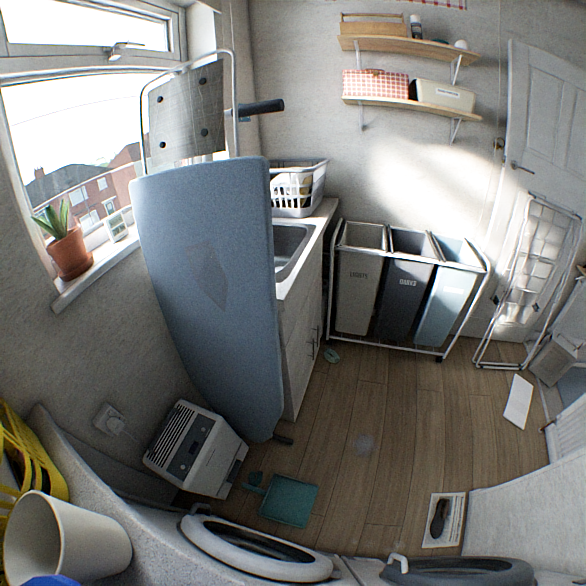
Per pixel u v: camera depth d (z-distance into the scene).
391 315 1.245
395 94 0.687
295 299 0.749
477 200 0.975
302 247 0.793
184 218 0.438
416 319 1.319
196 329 0.615
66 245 0.391
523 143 0.589
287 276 0.660
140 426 0.667
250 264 0.443
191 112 0.331
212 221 0.421
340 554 0.571
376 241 1.305
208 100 0.311
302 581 0.237
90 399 0.476
